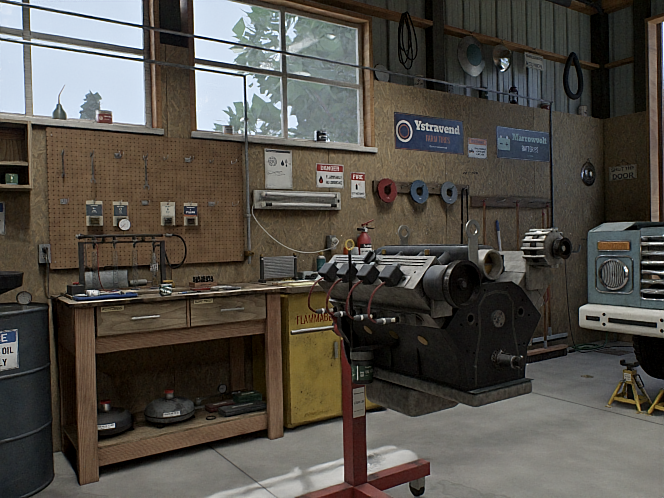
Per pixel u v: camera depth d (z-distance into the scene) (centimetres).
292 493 266.3
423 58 501.3
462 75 528.2
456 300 154.3
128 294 298.9
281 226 407.2
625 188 612.3
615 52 631.3
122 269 340.5
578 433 337.5
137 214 349.4
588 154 615.0
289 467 297.0
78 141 330.9
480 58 520.9
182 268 367.2
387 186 453.8
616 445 317.0
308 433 348.6
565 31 615.3
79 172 331.2
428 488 268.2
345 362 238.7
